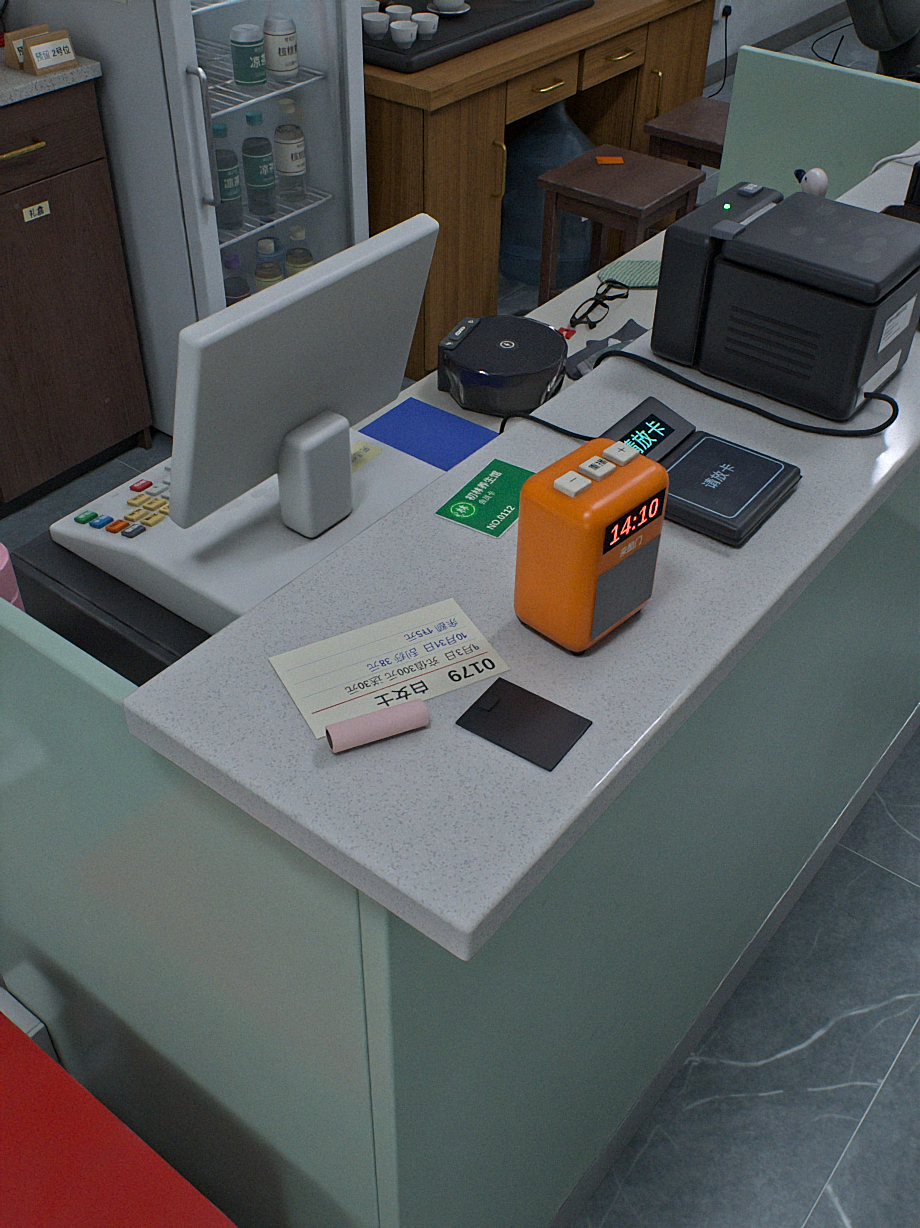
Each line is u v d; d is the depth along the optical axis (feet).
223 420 3.025
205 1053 3.362
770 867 5.206
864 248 3.022
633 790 3.136
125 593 3.566
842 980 5.853
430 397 5.060
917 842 6.494
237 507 3.617
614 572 2.355
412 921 2.066
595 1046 4.003
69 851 3.190
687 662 2.453
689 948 4.555
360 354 3.369
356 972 2.442
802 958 5.943
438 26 9.291
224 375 2.904
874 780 6.611
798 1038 5.619
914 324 3.251
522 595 2.452
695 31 11.005
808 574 2.738
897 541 4.469
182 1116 3.865
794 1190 5.091
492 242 9.849
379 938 2.295
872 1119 5.329
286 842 2.332
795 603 3.658
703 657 2.465
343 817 2.139
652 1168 5.154
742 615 2.566
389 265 3.193
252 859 2.475
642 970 4.085
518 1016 3.164
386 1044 2.536
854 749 5.669
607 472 2.302
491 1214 3.833
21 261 7.615
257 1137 3.468
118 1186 3.259
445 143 8.847
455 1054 2.883
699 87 11.496
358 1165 3.046
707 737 3.497
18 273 7.634
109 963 3.492
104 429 8.737
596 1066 4.140
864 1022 5.685
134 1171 3.290
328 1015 2.654
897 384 3.302
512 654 2.464
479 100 8.951
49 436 8.368
